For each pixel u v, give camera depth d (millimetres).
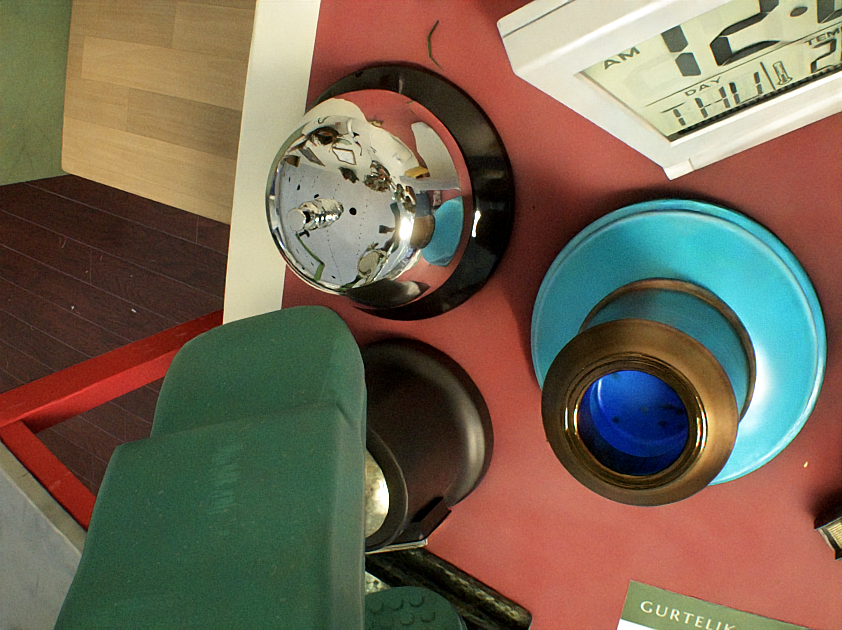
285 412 88
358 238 217
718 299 191
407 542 233
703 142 190
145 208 1338
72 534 431
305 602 65
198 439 87
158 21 640
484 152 229
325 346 103
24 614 485
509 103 229
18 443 469
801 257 201
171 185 677
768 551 225
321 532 72
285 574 68
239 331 111
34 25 791
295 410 88
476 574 279
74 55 699
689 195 212
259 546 72
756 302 193
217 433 87
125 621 67
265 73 267
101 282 1444
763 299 193
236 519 76
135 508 80
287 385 98
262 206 282
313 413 86
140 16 648
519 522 264
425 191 214
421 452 232
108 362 572
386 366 259
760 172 201
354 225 216
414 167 213
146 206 1336
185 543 75
